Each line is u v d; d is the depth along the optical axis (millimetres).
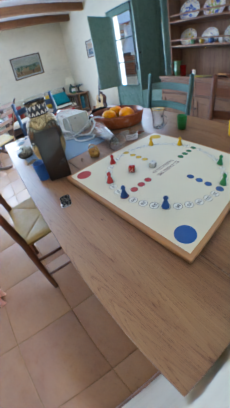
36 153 593
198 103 1759
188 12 1322
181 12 1486
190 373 155
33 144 568
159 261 282
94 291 258
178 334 193
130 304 236
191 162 469
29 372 663
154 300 235
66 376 651
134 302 237
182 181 410
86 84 3989
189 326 198
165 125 757
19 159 730
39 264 866
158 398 254
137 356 701
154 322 211
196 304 218
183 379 151
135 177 450
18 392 584
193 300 224
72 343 779
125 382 615
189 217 325
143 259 289
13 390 590
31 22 2589
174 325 203
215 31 1394
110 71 2856
